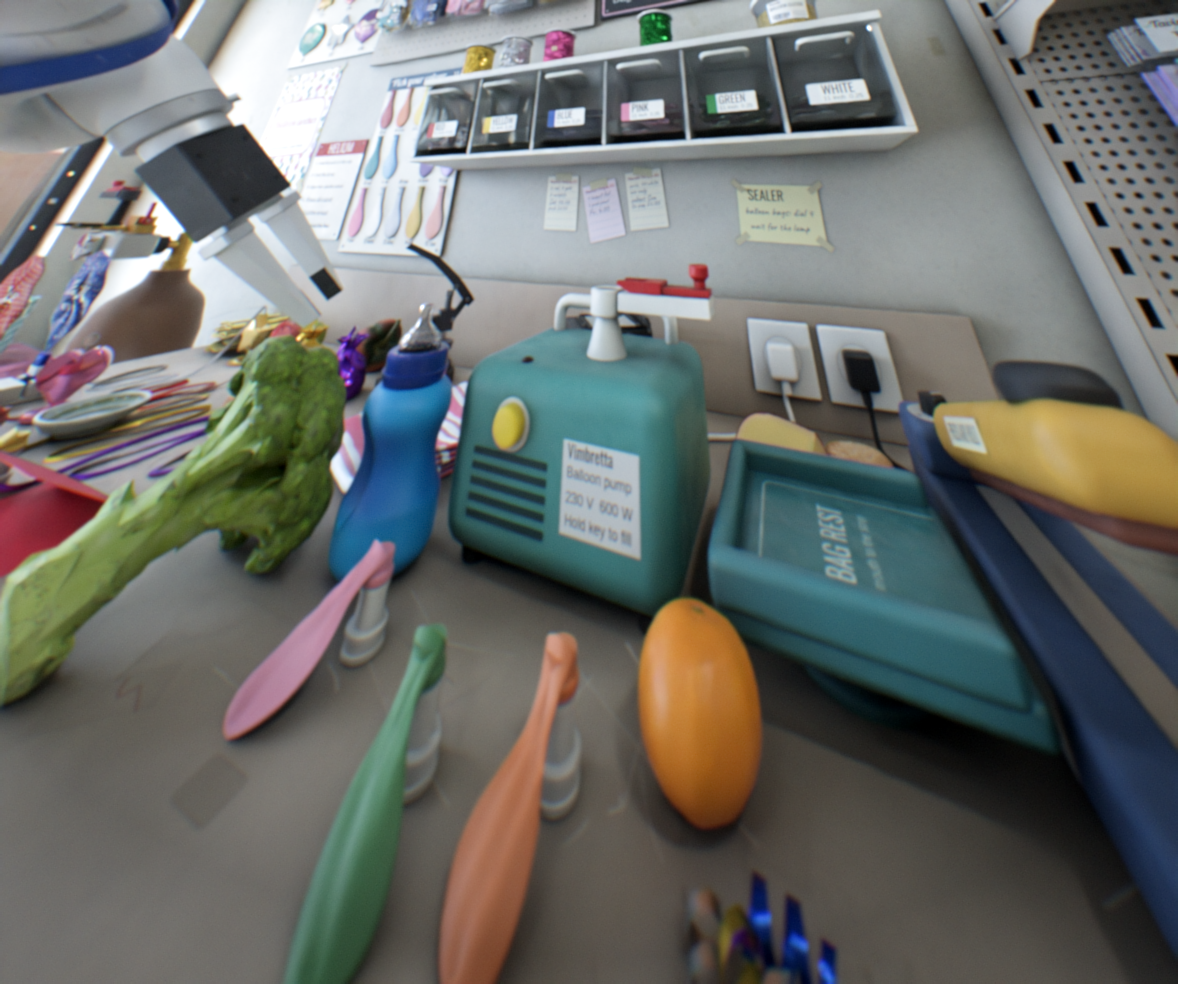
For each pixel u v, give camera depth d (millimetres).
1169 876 129
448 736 194
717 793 161
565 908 146
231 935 140
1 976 132
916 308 521
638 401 290
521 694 212
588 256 713
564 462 286
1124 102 486
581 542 263
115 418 466
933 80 631
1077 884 153
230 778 179
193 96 336
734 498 274
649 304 359
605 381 309
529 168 842
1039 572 237
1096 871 156
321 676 219
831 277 569
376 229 911
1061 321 469
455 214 861
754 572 217
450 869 155
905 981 133
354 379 564
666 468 269
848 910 146
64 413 476
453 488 308
